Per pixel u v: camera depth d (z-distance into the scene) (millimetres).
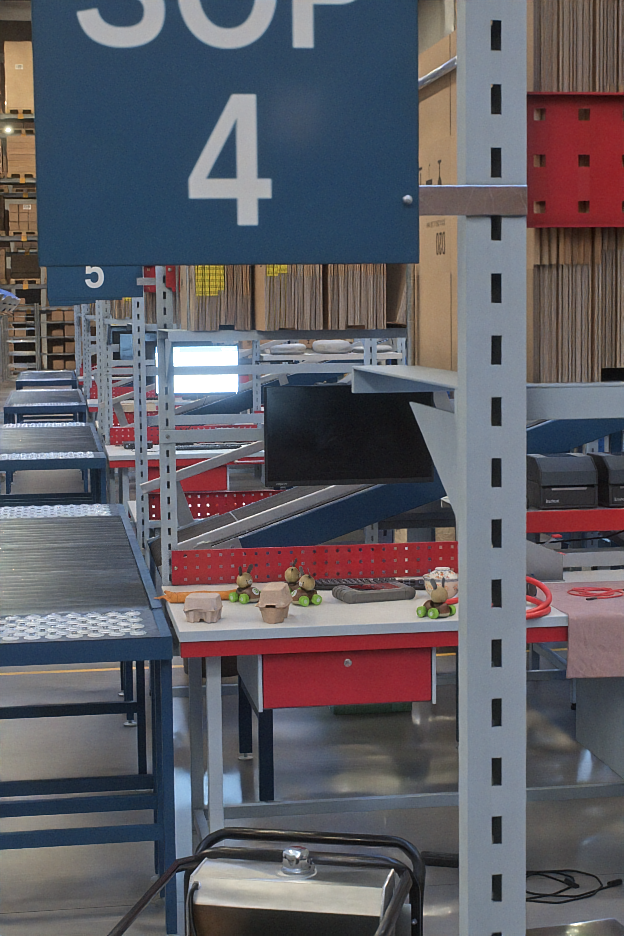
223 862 3329
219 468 10303
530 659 8045
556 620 4783
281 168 1314
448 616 4798
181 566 5370
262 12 1300
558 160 1397
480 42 1337
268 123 1309
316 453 5308
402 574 5483
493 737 1395
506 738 1397
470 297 1356
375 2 1313
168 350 5151
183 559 5369
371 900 3164
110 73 1287
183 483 10278
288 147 1313
